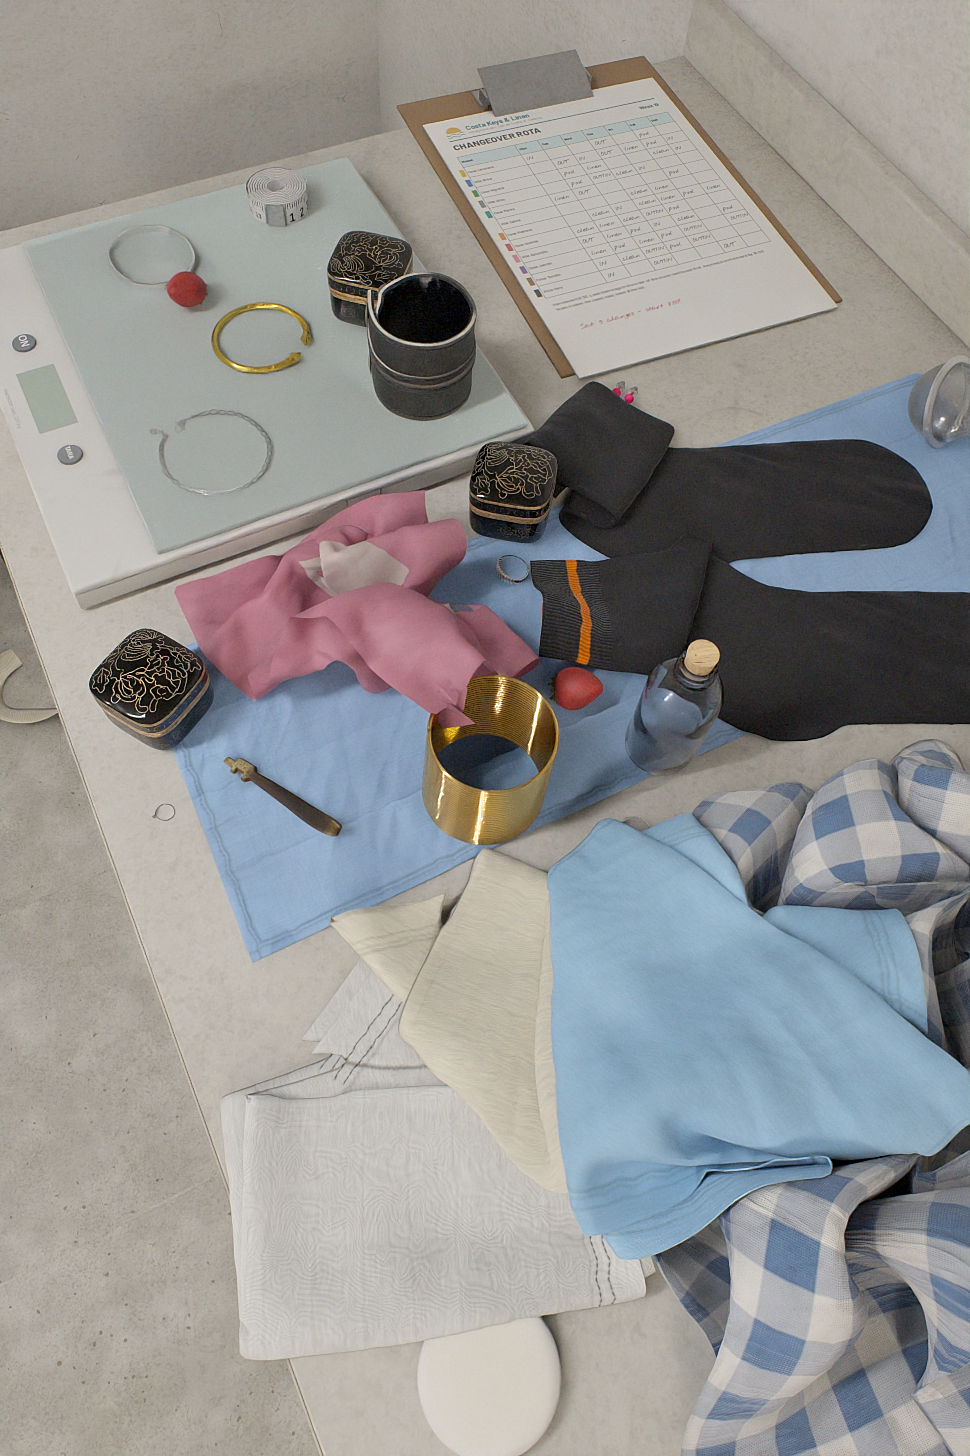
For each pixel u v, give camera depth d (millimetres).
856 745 555
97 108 1360
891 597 599
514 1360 405
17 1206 1227
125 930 1389
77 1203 1231
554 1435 403
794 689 567
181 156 1467
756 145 804
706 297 711
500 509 578
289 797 520
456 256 726
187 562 576
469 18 1192
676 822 484
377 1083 456
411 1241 422
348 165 728
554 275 715
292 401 619
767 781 543
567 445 621
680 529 616
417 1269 414
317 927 493
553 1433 404
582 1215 389
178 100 1399
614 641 556
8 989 1345
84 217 727
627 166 776
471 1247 421
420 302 607
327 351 640
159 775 528
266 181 690
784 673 571
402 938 482
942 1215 376
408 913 491
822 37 736
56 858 1432
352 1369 410
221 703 548
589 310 700
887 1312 421
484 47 1187
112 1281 1195
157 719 500
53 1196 1233
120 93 1357
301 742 538
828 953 441
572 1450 401
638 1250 383
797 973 426
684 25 864
